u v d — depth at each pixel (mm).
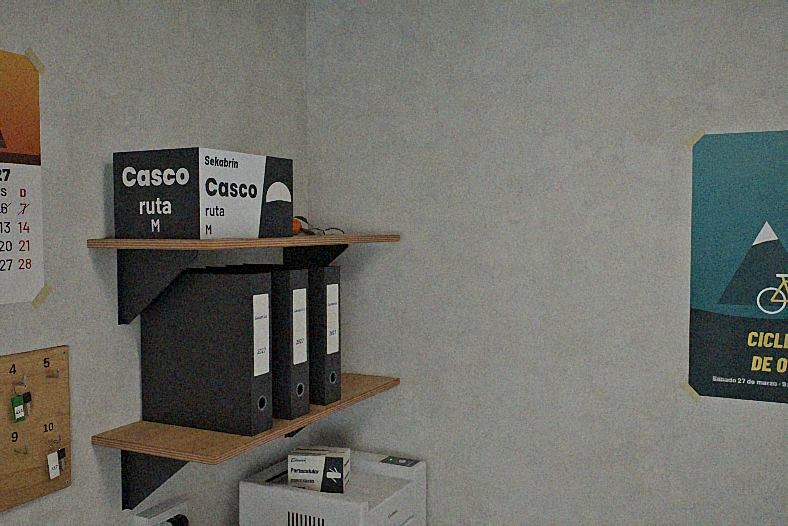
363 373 2139
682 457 1770
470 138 1966
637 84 1776
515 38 1900
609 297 1828
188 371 1549
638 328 1801
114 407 1553
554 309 1889
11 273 1332
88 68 1476
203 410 1537
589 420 1863
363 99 2099
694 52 1718
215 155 1426
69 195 1441
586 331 1856
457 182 1987
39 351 1371
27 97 1354
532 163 1896
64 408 1422
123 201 1479
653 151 1767
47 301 1402
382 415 2119
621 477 1835
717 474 1738
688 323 1751
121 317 1562
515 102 1908
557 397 1896
